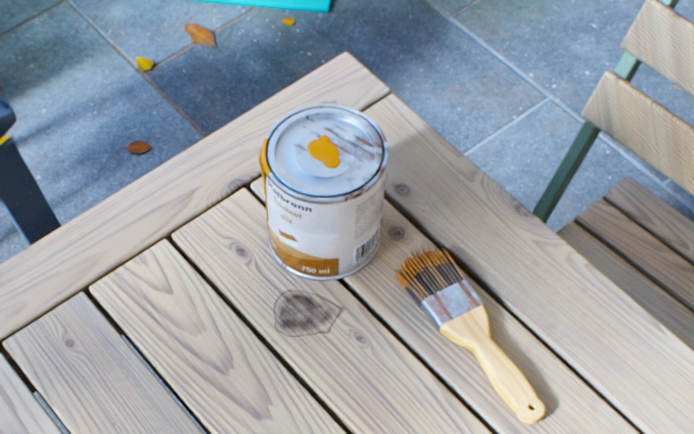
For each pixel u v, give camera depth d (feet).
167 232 3.273
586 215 4.317
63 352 3.083
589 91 6.639
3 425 2.979
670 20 3.518
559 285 3.100
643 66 6.713
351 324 3.074
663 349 2.981
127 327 3.113
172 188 3.347
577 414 2.901
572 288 3.093
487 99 6.652
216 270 3.190
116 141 6.655
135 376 3.032
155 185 3.357
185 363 3.044
